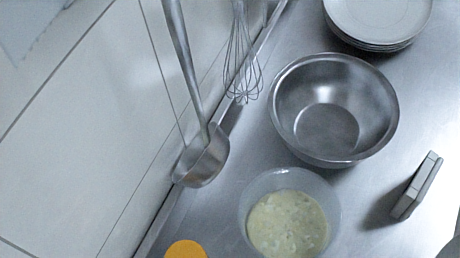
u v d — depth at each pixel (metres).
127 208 0.417
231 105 0.575
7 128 0.228
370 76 0.570
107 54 0.299
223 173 0.579
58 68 0.254
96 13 0.271
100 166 0.342
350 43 0.661
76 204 0.325
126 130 0.364
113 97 0.327
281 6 0.667
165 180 0.489
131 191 0.413
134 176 0.409
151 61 0.364
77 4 0.250
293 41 0.703
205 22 0.444
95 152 0.328
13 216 0.256
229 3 0.489
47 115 0.259
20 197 0.257
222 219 0.543
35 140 0.255
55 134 0.273
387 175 0.557
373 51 0.648
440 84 0.633
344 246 0.510
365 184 0.553
